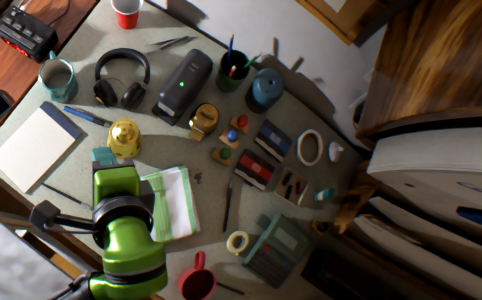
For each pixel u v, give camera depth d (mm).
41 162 974
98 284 353
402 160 310
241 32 880
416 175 301
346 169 731
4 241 1011
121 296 323
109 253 361
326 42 632
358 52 547
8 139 1017
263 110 863
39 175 963
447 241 557
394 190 590
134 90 919
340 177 730
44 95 1044
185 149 902
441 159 280
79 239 885
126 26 1036
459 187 284
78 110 999
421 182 306
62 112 1015
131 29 1054
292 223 700
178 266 800
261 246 721
